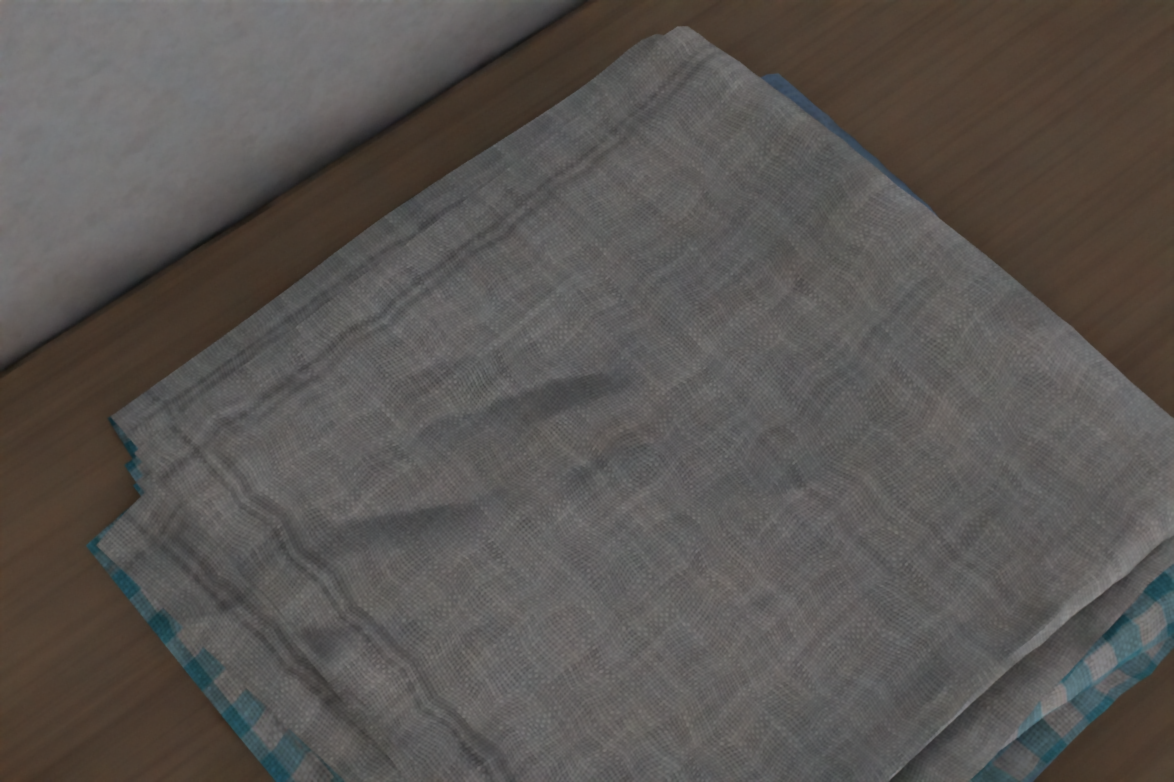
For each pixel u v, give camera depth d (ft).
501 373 1.121
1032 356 1.093
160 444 1.103
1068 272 1.209
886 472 1.095
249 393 1.114
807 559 1.073
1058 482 1.074
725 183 1.175
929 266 1.116
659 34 1.240
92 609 1.096
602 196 1.178
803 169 1.160
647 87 1.212
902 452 1.099
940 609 1.052
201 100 1.115
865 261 1.131
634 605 1.058
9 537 1.115
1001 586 1.050
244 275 1.196
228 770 1.056
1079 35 1.292
